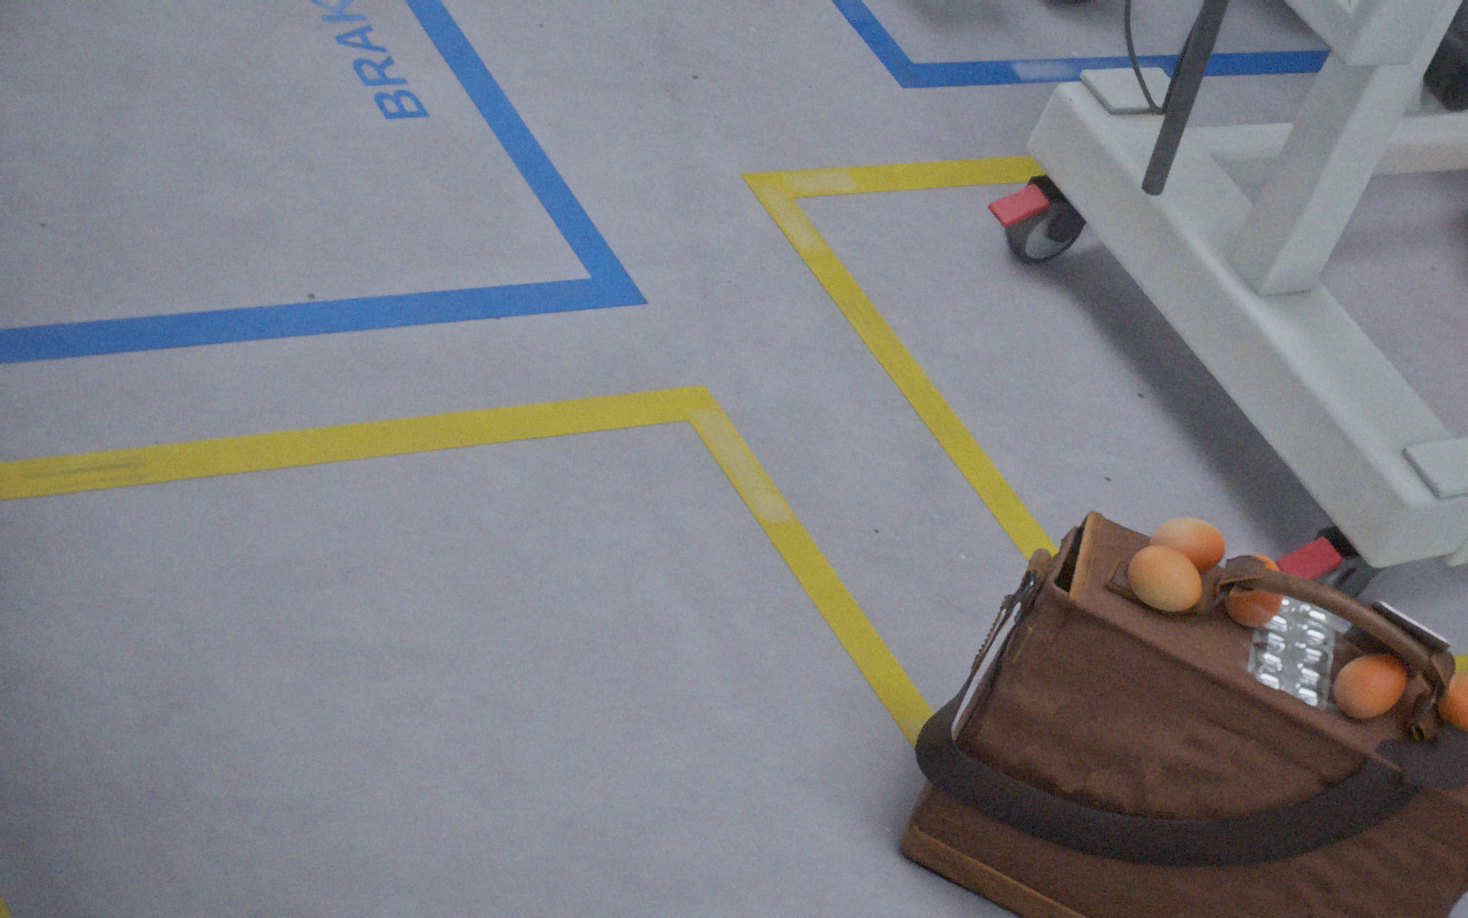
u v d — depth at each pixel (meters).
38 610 2.267
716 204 3.007
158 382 2.510
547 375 2.711
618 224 2.922
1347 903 2.307
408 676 2.366
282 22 2.967
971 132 3.286
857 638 2.598
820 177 3.111
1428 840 2.263
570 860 2.284
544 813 2.311
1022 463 2.874
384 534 2.477
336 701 2.316
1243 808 2.289
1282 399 2.839
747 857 2.356
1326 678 2.271
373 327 2.669
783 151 3.123
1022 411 2.936
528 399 2.676
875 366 2.903
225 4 2.954
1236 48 3.658
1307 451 2.819
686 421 2.735
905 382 2.900
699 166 3.046
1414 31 2.623
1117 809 2.323
